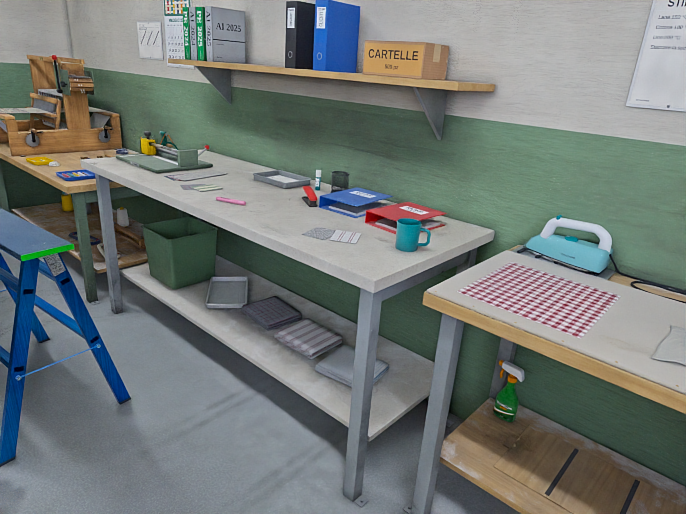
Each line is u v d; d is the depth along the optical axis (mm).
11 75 3808
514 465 1629
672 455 1650
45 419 2040
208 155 2920
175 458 1890
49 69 3769
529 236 1808
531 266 1608
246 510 1694
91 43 3800
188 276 2713
